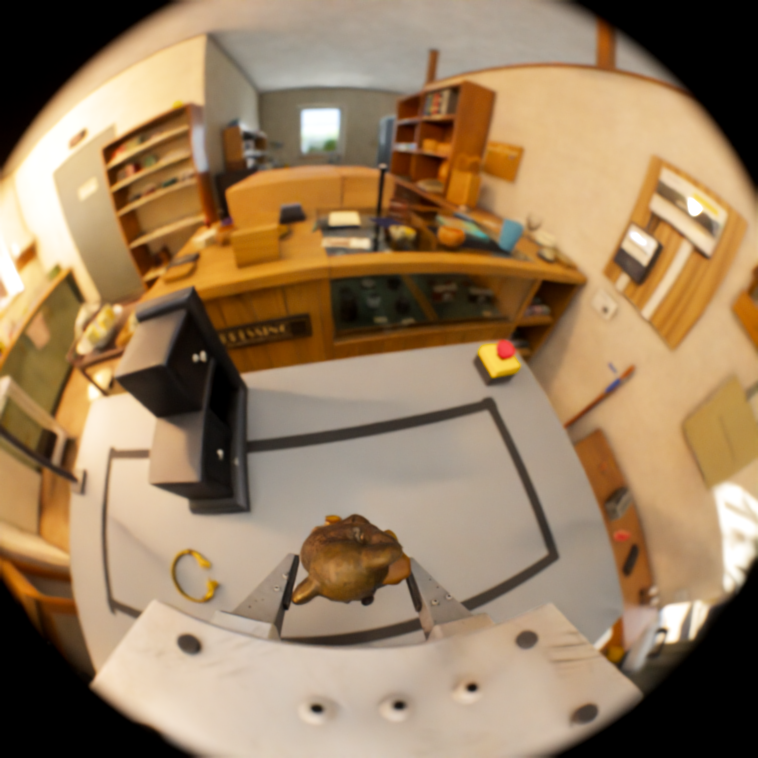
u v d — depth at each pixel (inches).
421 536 11.58
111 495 9.42
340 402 16.70
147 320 9.06
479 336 38.50
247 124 74.25
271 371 17.86
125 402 14.34
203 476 8.74
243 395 15.67
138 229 48.89
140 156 30.32
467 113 34.20
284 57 36.22
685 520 10.63
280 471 13.34
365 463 14.18
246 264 21.27
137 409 14.21
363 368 18.69
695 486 10.82
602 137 14.47
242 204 38.81
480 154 44.45
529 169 34.31
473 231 32.48
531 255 31.41
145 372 7.30
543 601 8.16
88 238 38.61
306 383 17.45
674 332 16.52
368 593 2.68
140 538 8.47
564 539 10.73
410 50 35.01
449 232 25.71
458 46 25.47
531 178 35.12
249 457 13.61
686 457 14.03
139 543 8.22
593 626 5.48
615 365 29.53
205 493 9.84
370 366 18.86
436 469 14.17
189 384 9.59
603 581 7.81
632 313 24.31
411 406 16.91
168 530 9.53
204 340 11.53
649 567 13.73
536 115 23.67
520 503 12.69
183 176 41.06
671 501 15.01
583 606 7.01
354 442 14.98
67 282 41.93
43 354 30.21
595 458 29.38
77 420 38.38
